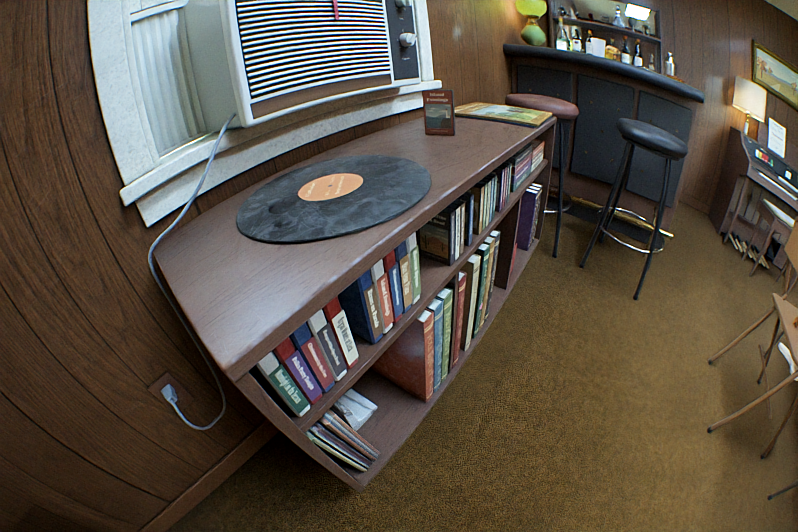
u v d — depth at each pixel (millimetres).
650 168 1087
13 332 155
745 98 629
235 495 626
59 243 234
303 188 436
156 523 431
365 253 291
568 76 1121
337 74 461
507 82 1330
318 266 281
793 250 228
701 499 317
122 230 338
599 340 937
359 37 454
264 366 266
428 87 790
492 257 718
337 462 606
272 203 408
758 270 949
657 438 574
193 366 530
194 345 523
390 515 600
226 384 619
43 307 218
